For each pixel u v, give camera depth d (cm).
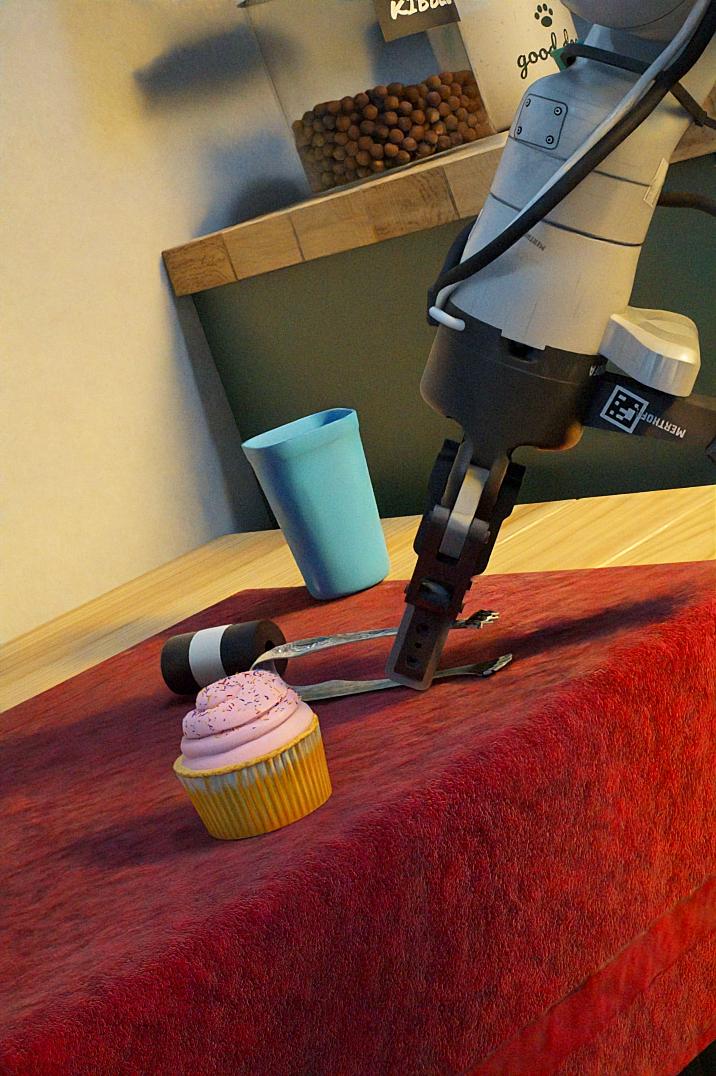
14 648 132.1
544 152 78.6
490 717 80.5
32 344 139.6
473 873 75.1
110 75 145.3
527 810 77.1
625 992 79.8
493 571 107.3
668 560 96.9
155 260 146.8
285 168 155.2
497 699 82.8
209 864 74.6
